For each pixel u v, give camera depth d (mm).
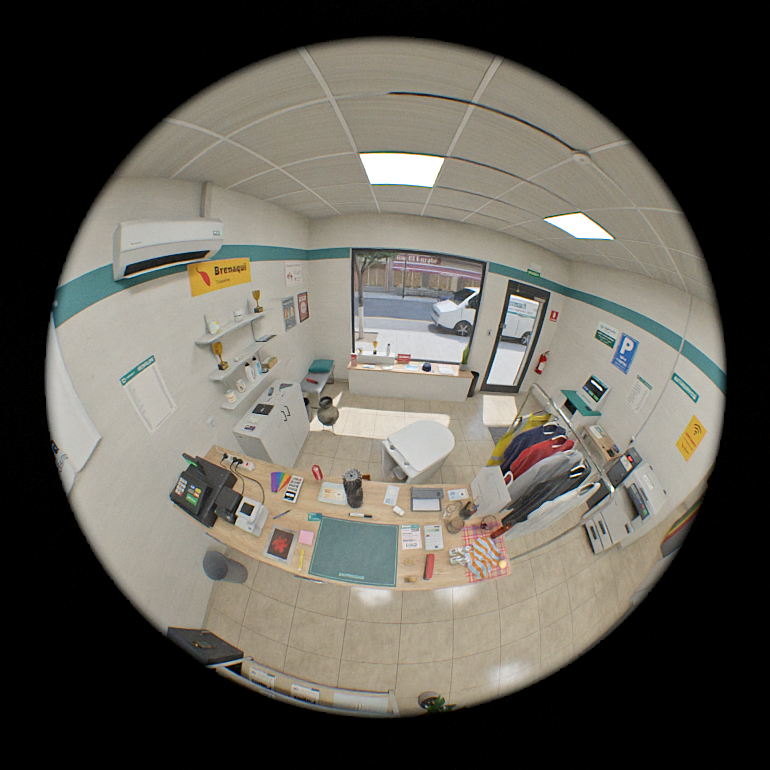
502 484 916
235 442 1497
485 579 568
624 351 1335
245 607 590
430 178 1055
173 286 701
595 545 784
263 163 630
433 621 738
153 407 646
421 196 1506
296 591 909
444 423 2941
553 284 2464
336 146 633
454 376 3153
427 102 248
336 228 2399
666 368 618
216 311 1175
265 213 1382
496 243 2312
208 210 691
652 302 722
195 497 666
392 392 3427
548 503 588
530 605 622
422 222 2294
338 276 2807
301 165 797
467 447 2518
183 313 847
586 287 1941
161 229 365
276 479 1058
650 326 831
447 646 481
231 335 1407
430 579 617
